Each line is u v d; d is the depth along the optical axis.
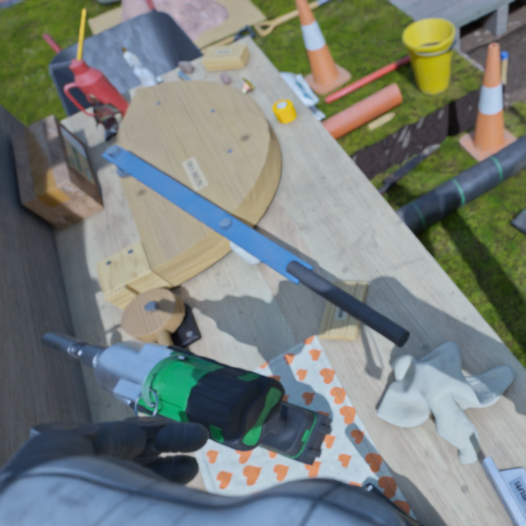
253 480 0.521
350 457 0.519
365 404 0.550
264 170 0.706
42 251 0.714
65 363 0.606
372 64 2.413
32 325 0.589
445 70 2.108
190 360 0.330
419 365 0.469
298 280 0.537
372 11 2.686
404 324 0.598
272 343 0.611
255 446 0.325
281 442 0.464
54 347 0.372
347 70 2.417
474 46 2.713
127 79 1.728
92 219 0.787
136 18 1.654
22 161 0.772
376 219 0.697
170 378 0.308
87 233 0.771
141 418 0.173
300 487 0.097
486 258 1.685
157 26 1.682
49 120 0.825
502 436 0.509
